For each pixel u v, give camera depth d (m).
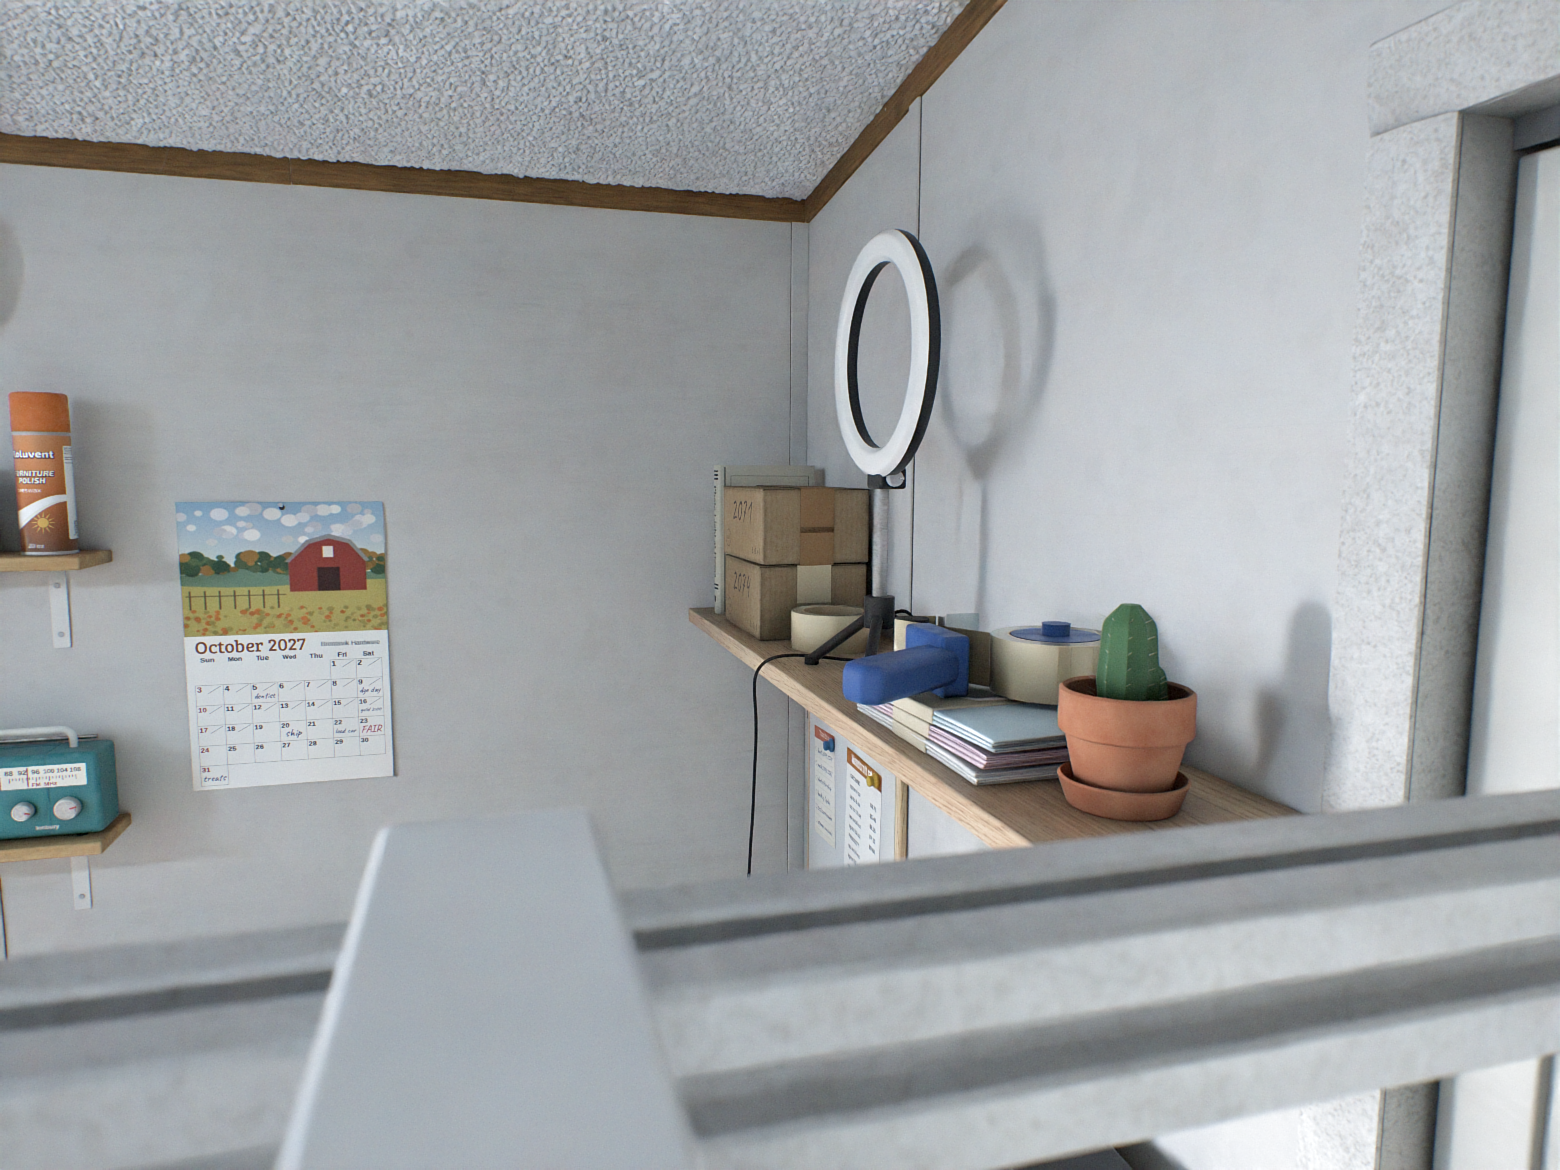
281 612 1.519
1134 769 0.663
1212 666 0.773
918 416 0.992
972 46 1.114
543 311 1.581
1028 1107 0.168
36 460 1.335
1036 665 0.818
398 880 0.149
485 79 1.246
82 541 1.440
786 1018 0.154
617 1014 0.112
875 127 1.368
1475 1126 0.615
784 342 1.695
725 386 1.675
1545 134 0.558
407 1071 0.102
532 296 1.573
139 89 1.248
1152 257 0.828
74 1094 0.127
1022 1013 0.165
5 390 1.393
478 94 1.285
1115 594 0.889
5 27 1.100
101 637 1.460
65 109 1.290
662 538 1.674
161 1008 0.152
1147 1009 0.184
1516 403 0.578
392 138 1.399
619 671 1.679
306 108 1.311
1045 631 0.856
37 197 1.378
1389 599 0.609
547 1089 0.099
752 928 0.177
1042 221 0.987
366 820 1.592
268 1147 0.135
